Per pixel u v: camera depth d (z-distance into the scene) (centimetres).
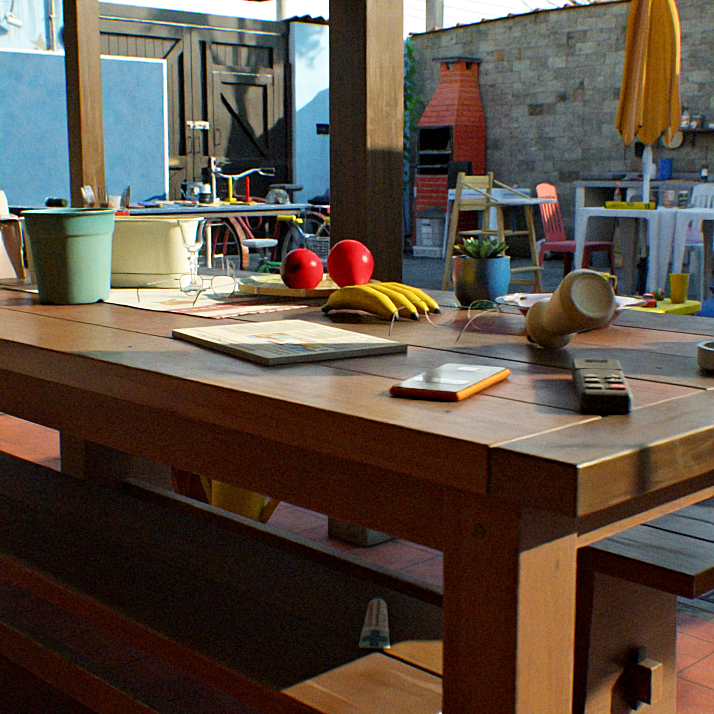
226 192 1271.8
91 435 156.0
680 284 439.7
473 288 188.9
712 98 1108.9
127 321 176.6
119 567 158.1
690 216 752.1
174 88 1209.9
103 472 280.5
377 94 288.8
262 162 1296.3
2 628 195.9
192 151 1223.2
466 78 1297.3
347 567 226.3
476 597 104.0
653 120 792.1
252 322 175.2
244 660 128.2
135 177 828.8
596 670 173.8
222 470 135.1
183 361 139.5
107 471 281.2
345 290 178.4
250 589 149.8
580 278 137.6
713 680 225.1
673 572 156.5
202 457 137.8
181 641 133.4
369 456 107.9
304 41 1306.2
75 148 516.1
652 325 170.5
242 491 317.6
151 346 151.4
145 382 134.0
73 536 171.5
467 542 104.0
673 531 173.5
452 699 107.6
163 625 138.0
